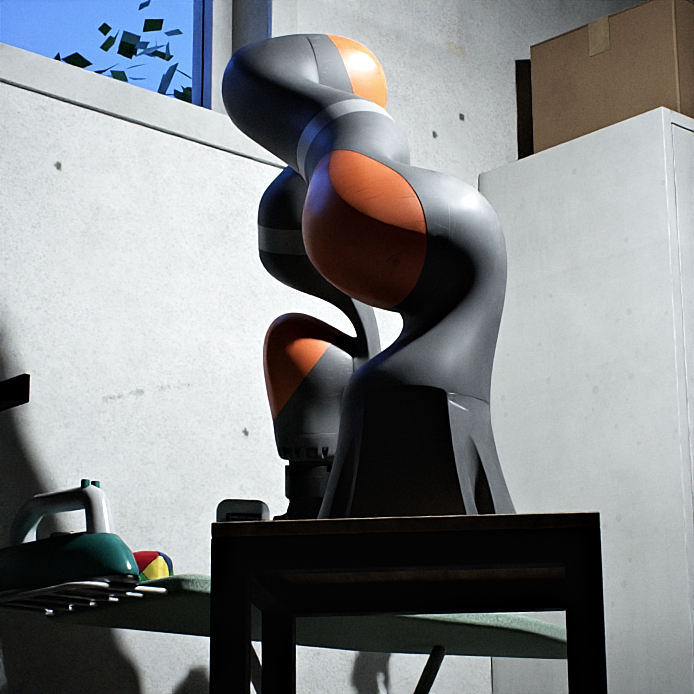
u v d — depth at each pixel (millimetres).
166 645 2933
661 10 3489
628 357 3292
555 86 3640
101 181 3031
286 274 2556
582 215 3432
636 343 3284
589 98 3573
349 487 2092
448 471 2011
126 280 3025
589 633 1899
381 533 1953
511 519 1937
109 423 2945
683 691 3081
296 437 2599
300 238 2533
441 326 2148
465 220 2166
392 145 2308
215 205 3185
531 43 3856
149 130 3120
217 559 1958
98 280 2987
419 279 2152
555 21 3925
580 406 3355
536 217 3518
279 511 3144
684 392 3210
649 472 3213
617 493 3257
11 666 2739
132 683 2875
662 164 3311
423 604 2267
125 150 3077
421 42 3626
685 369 3228
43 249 2927
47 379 2883
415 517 1948
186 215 3137
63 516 2852
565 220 3461
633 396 3268
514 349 3501
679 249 3285
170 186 3127
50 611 2609
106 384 2956
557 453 3376
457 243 2156
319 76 2488
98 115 3054
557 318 3434
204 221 3161
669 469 3182
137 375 3001
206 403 3085
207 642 2988
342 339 2612
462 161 3637
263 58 2477
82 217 2990
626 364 3293
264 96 2434
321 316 3300
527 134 3787
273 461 3157
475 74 3716
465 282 2167
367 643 2924
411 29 3614
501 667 3386
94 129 3043
